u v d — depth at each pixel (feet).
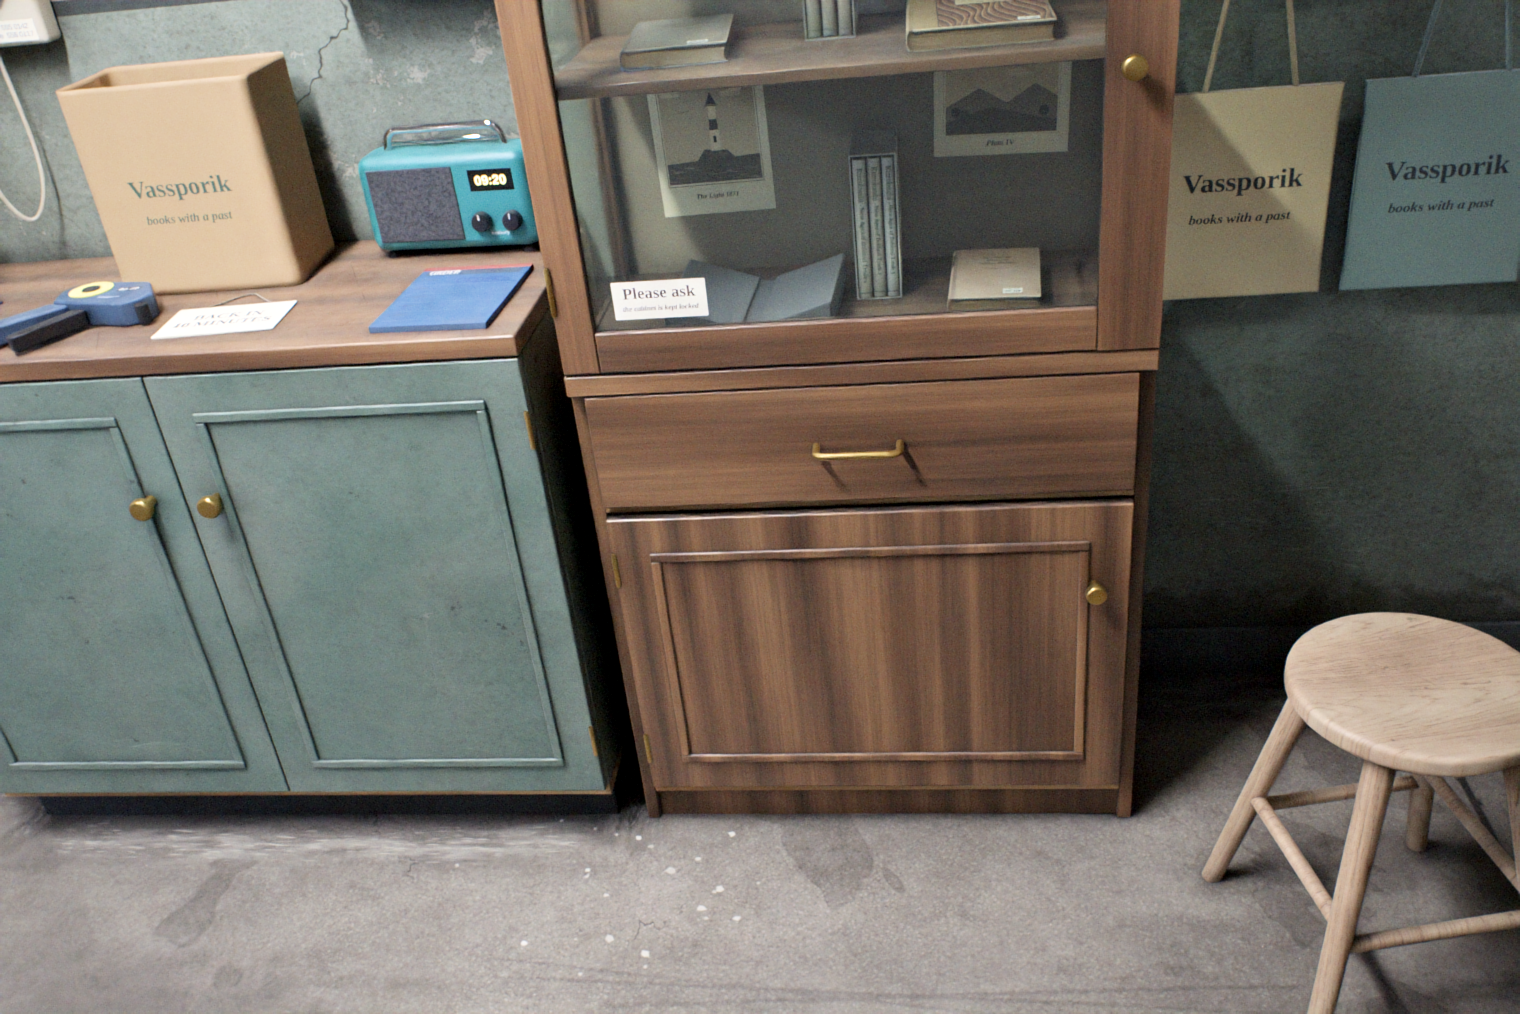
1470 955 5.812
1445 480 6.969
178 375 5.771
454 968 6.311
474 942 6.441
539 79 5.076
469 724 6.612
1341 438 6.908
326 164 6.713
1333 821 6.578
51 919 6.859
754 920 6.388
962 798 6.826
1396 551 7.210
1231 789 6.840
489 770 6.756
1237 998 5.737
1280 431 6.923
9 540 6.318
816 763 6.687
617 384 5.711
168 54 6.509
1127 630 6.164
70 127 6.017
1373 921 6.023
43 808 7.646
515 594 6.176
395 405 5.713
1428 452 6.898
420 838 7.117
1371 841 5.083
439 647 6.382
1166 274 6.377
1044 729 6.431
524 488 5.876
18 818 7.590
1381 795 5.016
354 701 6.612
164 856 7.192
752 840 6.859
